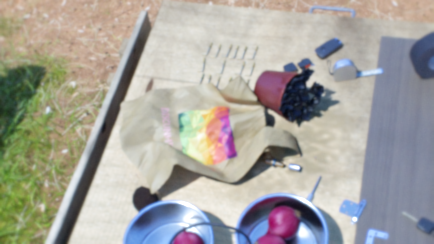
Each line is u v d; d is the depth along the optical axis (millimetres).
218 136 1659
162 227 1566
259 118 1659
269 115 1722
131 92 1812
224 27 1916
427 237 1488
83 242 1567
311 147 1653
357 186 1579
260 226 1541
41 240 2587
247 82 1784
